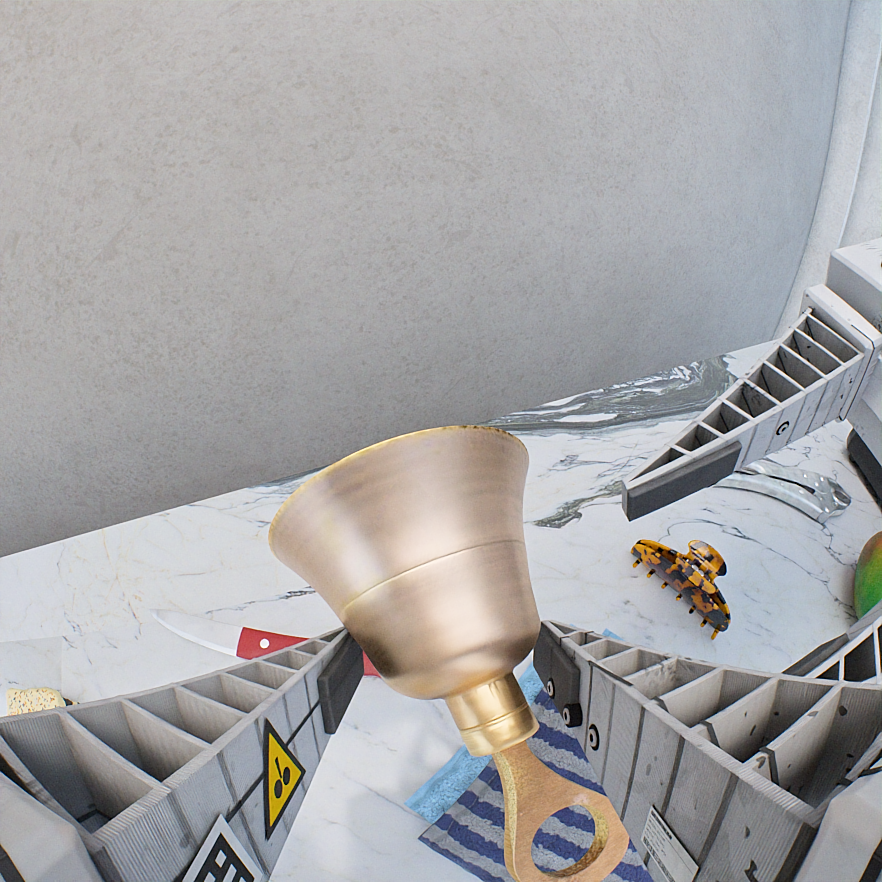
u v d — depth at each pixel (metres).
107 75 0.139
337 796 0.161
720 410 0.085
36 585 0.221
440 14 0.233
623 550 0.295
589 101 0.355
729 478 0.327
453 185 0.381
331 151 0.304
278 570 0.279
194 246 0.300
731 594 0.255
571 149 0.398
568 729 0.174
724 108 0.409
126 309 0.297
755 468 0.337
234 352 0.394
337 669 0.066
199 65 0.184
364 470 0.067
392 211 0.374
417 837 0.144
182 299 0.327
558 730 0.175
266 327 0.395
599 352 0.680
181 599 0.250
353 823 0.148
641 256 0.569
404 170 0.348
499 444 0.079
